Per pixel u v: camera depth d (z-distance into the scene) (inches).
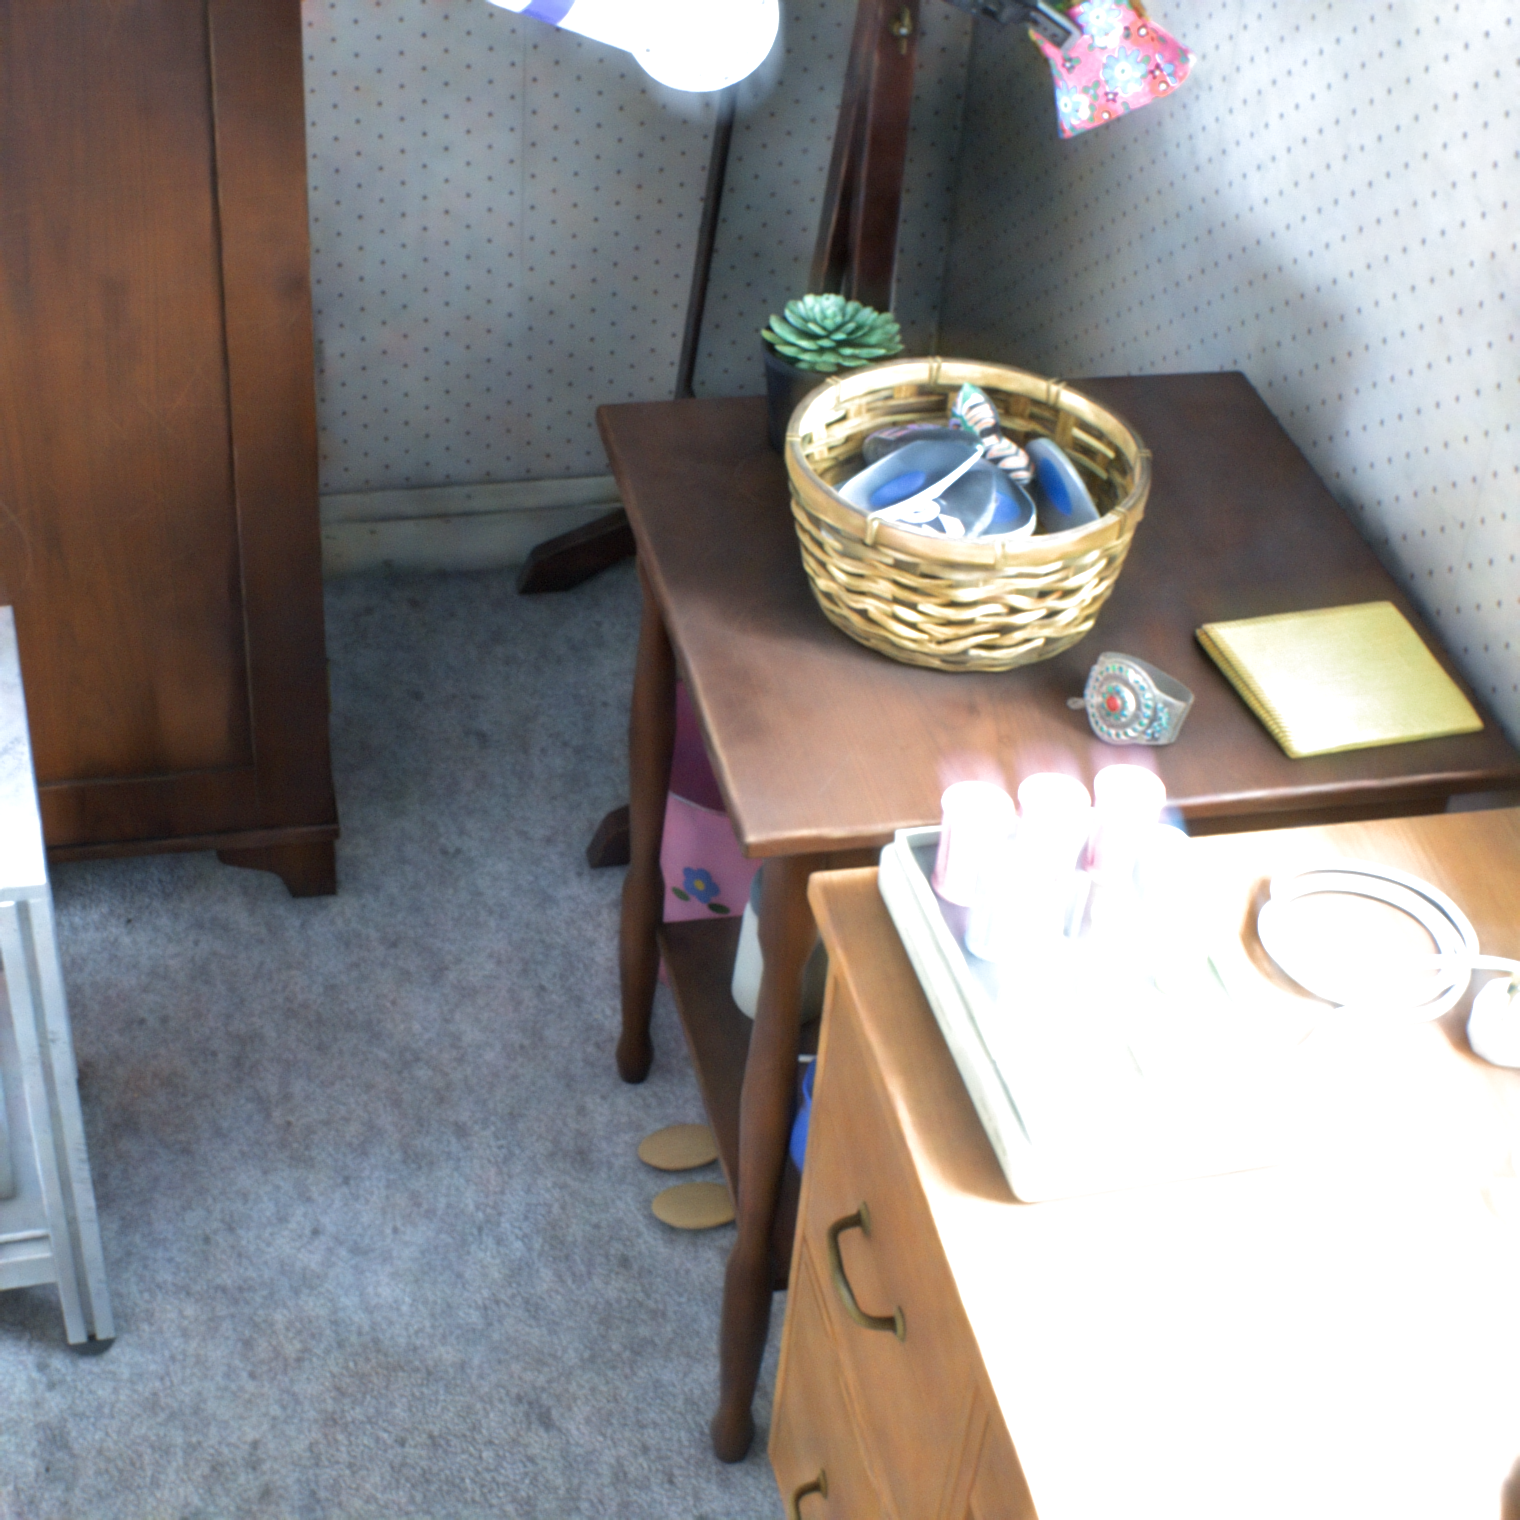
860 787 65.44
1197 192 87.29
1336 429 78.47
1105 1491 48.21
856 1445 64.50
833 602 71.62
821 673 69.23
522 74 107.83
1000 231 108.74
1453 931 60.64
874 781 65.65
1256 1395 50.04
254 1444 83.21
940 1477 56.62
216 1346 86.35
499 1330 87.23
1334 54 75.58
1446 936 60.75
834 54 90.57
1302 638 70.33
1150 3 89.46
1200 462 78.36
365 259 112.29
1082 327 100.04
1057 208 101.43
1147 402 81.14
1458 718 67.92
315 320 113.82
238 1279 88.68
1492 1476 48.47
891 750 66.67
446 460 119.65
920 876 59.05
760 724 67.40
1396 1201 54.14
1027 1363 50.64
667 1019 99.31
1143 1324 51.45
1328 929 60.98
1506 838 63.83
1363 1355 50.84
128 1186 91.90
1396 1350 50.94
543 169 110.87
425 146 109.26
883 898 61.53
